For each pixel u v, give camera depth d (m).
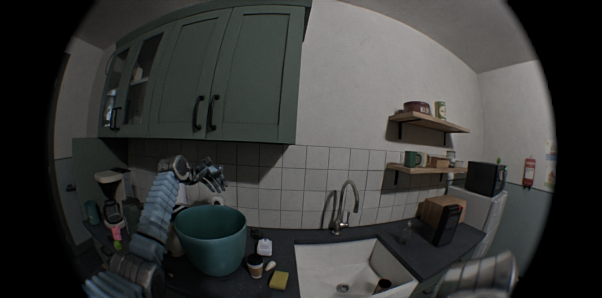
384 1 0.755
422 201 1.052
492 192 0.564
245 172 0.914
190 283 0.373
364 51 0.935
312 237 0.873
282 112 0.583
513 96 0.528
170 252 0.458
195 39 0.526
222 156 0.895
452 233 0.599
